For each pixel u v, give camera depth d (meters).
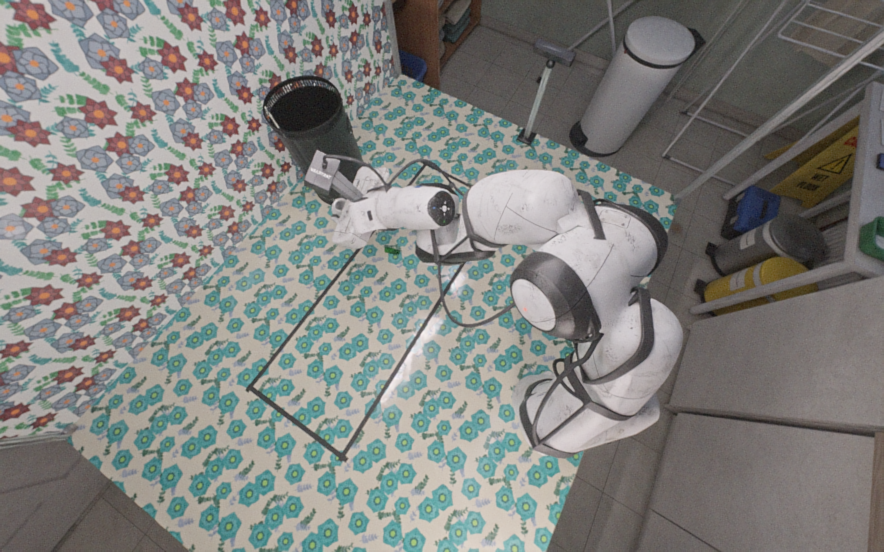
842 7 1.350
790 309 1.189
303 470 0.814
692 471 1.270
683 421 1.445
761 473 1.025
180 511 0.781
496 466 0.820
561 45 2.478
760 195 1.878
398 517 0.780
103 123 0.606
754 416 1.131
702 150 2.200
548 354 0.923
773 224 1.556
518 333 0.944
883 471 0.747
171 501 0.788
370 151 1.184
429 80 2.171
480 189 0.456
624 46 1.626
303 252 1.034
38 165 0.559
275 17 0.788
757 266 1.516
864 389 0.858
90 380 0.829
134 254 0.771
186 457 0.822
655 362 0.339
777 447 1.019
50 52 0.509
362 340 0.933
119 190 0.681
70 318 0.718
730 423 1.218
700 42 1.615
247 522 0.774
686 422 1.425
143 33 0.593
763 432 1.084
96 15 0.532
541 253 0.349
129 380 0.889
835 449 0.878
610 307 0.340
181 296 0.945
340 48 1.010
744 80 2.098
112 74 0.584
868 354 0.889
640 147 2.205
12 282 0.604
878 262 1.032
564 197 0.372
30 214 0.580
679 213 2.016
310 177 0.564
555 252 0.345
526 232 0.394
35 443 0.767
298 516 0.779
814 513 0.851
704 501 1.159
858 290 1.000
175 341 0.928
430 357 0.918
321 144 0.830
